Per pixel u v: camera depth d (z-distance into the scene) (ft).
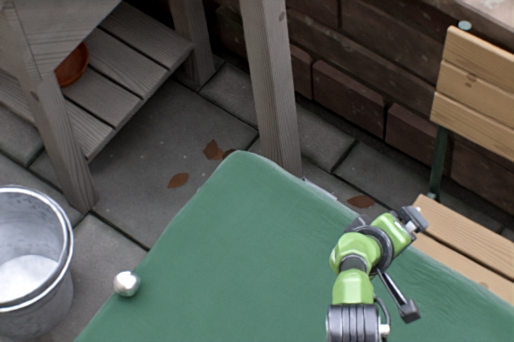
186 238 7.655
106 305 7.448
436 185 8.779
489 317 7.252
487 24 8.426
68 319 10.166
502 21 8.339
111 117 10.340
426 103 9.875
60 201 10.691
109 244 10.462
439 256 8.560
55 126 9.582
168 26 11.505
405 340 7.251
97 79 10.529
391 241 6.275
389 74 9.891
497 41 8.688
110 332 7.392
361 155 10.693
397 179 10.559
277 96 9.031
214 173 7.835
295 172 9.989
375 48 9.743
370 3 9.382
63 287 9.853
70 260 10.418
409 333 7.269
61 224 9.683
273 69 8.763
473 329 7.244
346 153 10.728
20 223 10.118
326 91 10.649
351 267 5.812
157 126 10.977
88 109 10.397
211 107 11.030
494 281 8.444
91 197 10.538
